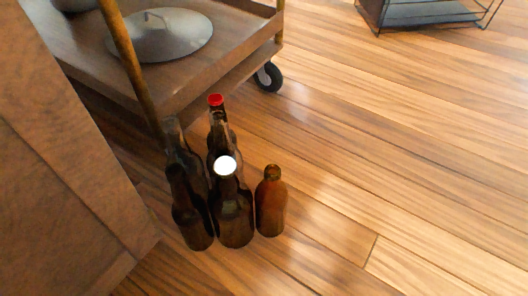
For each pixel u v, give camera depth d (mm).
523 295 538
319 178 691
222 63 601
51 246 331
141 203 421
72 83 680
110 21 376
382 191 671
